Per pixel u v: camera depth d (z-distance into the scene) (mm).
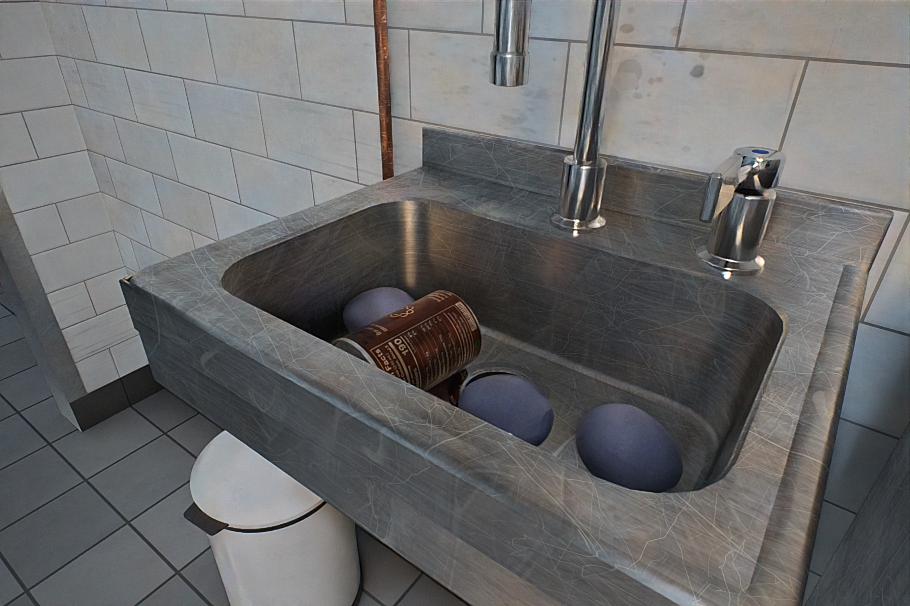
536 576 255
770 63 440
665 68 487
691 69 475
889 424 496
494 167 614
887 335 469
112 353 1477
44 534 1207
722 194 316
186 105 960
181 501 1286
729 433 419
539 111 574
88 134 1242
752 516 240
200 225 1104
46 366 1399
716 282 432
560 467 263
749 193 413
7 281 1280
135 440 1452
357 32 674
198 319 370
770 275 435
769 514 241
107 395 1501
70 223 1299
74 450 1420
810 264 453
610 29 431
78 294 1362
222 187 998
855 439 519
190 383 425
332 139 776
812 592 600
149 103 1031
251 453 892
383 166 696
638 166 521
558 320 529
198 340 377
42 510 1261
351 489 336
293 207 895
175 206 1135
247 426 392
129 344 1508
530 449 272
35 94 1169
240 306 387
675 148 509
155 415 1535
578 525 233
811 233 456
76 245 1324
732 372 436
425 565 319
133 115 1085
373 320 525
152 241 1270
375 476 307
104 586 1106
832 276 435
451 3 584
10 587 1102
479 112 617
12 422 1506
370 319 526
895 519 413
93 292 1389
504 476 256
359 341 439
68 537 1201
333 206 556
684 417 473
